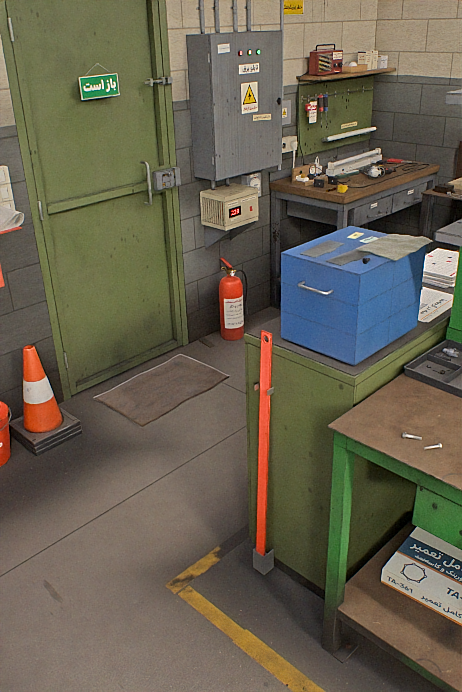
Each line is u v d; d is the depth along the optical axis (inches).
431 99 170.86
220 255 158.38
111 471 115.70
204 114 135.09
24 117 112.16
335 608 76.91
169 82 130.50
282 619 86.13
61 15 112.68
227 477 113.21
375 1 171.09
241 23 140.41
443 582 76.98
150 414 131.27
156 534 101.19
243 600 89.17
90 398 138.30
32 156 115.45
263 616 86.67
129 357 149.41
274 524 89.40
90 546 99.27
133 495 109.68
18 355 125.95
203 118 135.71
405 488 89.47
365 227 197.89
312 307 72.03
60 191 123.37
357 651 81.37
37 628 85.95
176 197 142.62
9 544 100.11
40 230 121.11
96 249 133.51
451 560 80.03
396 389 71.87
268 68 140.38
